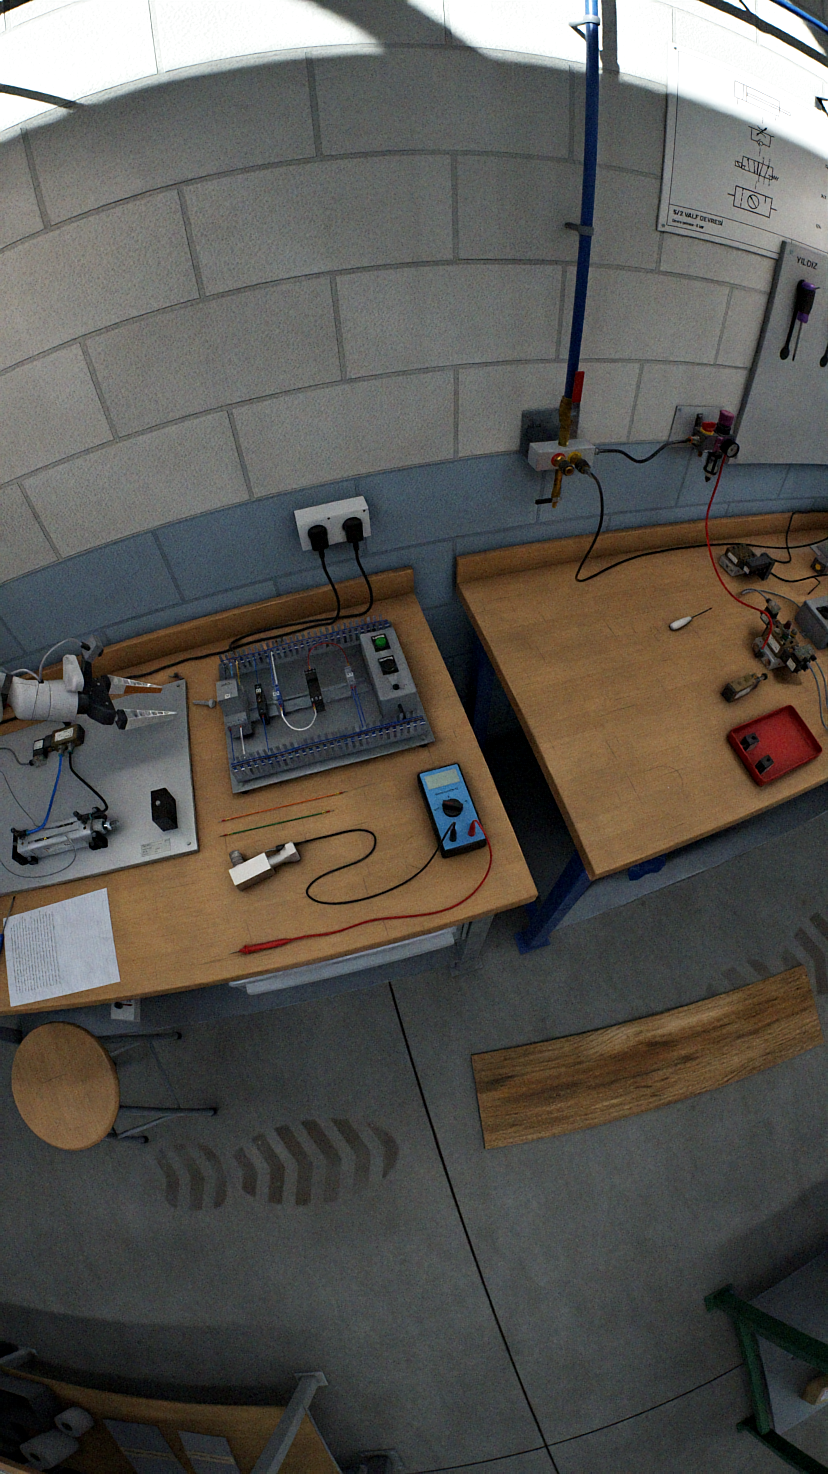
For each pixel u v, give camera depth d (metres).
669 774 0.984
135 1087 1.431
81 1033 1.039
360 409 0.885
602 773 0.994
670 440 1.073
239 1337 0.957
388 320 0.755
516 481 1.099
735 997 1.489
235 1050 1.512
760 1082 1.328
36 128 0.304
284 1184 1.278
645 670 1.120
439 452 1.000
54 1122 0.913
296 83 0.379
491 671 1.464
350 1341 0.968
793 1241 0.979
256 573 1.123
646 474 1.150
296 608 1.209
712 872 1.741
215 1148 1.335
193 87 0.343
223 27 0.263
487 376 0.882
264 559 1.100
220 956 0.844
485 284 0.728
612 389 0.946
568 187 0.583
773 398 0.984
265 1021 1.564
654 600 1.234
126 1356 0.849
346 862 0.928
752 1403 0.582
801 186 0.523
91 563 0.967
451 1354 0.932
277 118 0.425
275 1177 1.289
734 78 0.339
